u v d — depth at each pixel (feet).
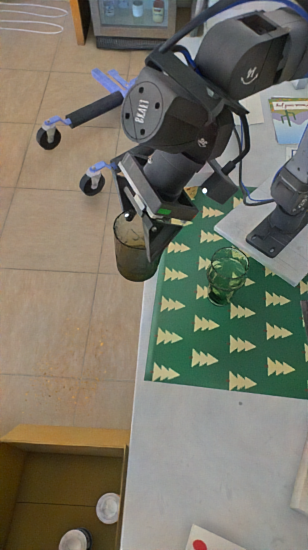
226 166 1.746
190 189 2.961
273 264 2.727
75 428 4.094
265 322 2.572
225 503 2.076
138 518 2.043
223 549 1.841
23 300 5.352
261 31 1.373
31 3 8.899
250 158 3.295
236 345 2.494
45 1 8.949
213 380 2.385
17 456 4.128
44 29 8.463
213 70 1.361
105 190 6.316
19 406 4.674
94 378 4.829
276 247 2.756
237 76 1.331
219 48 1.318
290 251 2.779
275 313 2.603
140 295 5.392
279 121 3.497
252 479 2.131
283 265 2.723
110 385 4.792
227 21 1.331
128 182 1.779
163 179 1.568
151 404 2.317
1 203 6.175
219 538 1.860
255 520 2.042
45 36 8.346
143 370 2.414
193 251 2.842
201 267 2.776
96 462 4.372
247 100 3.636
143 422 2.268
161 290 2.685
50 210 6.112
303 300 2.633
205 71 1.404
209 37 1.339
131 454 2.187
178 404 2.317
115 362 4.930
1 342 5.060
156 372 2.408
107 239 5.850
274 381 2.385
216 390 2.357
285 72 1.415
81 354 4.981
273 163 3.267
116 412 4.639
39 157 6.662
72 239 5.847
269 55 1.346
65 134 6.936
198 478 2.131
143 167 1.650
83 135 6.926
